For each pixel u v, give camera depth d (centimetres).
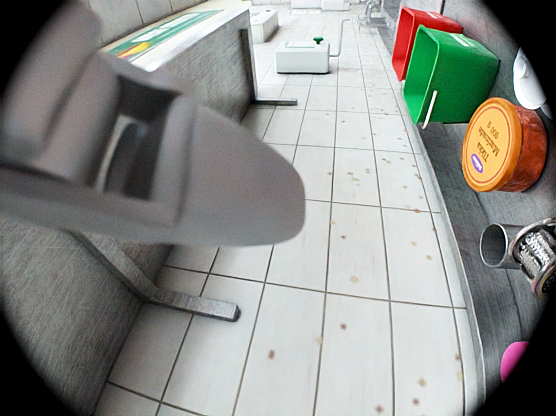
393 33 127.3
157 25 224.9
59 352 24.7
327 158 63.4
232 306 37.8
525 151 29.8
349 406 29.3
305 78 99.4
